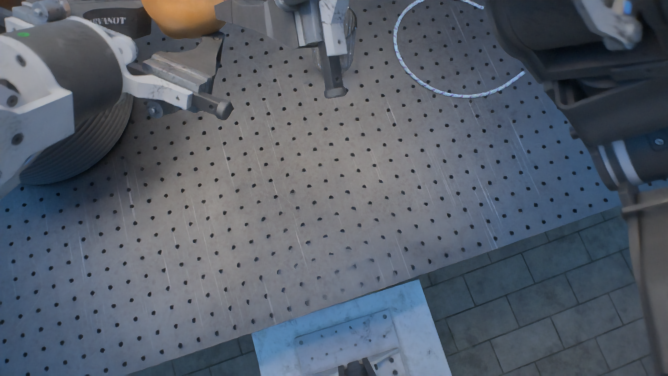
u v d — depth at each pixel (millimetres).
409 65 659
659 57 186
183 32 306
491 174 611
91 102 233
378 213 595
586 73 216
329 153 619
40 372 538
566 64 222
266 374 828
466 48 667
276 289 567
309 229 589
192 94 259
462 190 604
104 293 565
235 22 273
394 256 579
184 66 268
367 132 628
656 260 222
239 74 657
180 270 574
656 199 258
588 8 147
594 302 1316
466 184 607
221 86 649
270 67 667
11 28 265
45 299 563
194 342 549
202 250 581
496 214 595
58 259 578
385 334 839
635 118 219
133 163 615
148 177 610
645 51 192
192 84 258
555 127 631
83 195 602
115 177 610
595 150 269
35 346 547
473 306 1314
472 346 1282
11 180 200
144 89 253
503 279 1336
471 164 615
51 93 204
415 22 680
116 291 566
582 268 1345
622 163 264
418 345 842
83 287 568
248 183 607
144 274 572
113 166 614
